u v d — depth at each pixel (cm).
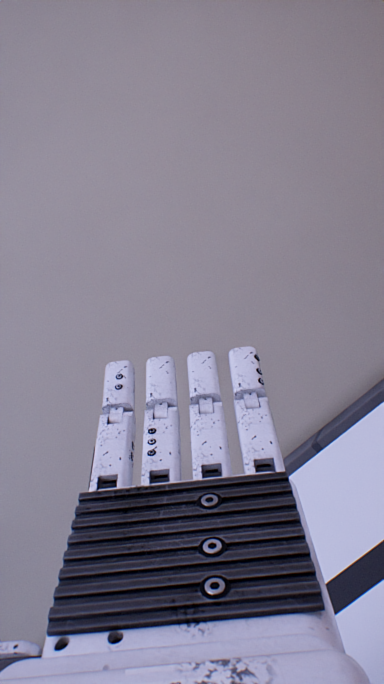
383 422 58.7
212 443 23.2
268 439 23.0
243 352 27.5
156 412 25.5
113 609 15.2
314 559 17.1
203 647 10.1
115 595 15.9
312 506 56.0
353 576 44.7
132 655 10.2
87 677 9.1
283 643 10.0
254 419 24.1
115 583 16.1
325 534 51.2
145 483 21.8
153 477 22.5
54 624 15.2
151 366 27.5
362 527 48.4
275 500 18.5
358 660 38.3
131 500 19.4
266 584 15.6
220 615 14.9
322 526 52.4
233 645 10.1
